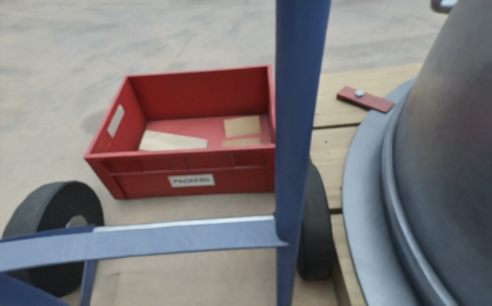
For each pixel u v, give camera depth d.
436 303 0.349
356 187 0.525
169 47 1.235
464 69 0.298
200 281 0.561
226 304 0.530
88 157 0.585
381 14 1.222
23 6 1.660
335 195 0.531
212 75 0.773
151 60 1.174
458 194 0.301
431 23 1.120
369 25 1.174
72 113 0.978
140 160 0.597
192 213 0.665
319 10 0.124
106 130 0.660
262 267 0.567
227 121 0.807
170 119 0.891
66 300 0.570
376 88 0.729
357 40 1.109
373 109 0.660
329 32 1.176
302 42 0.132
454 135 0.303
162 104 0.849
